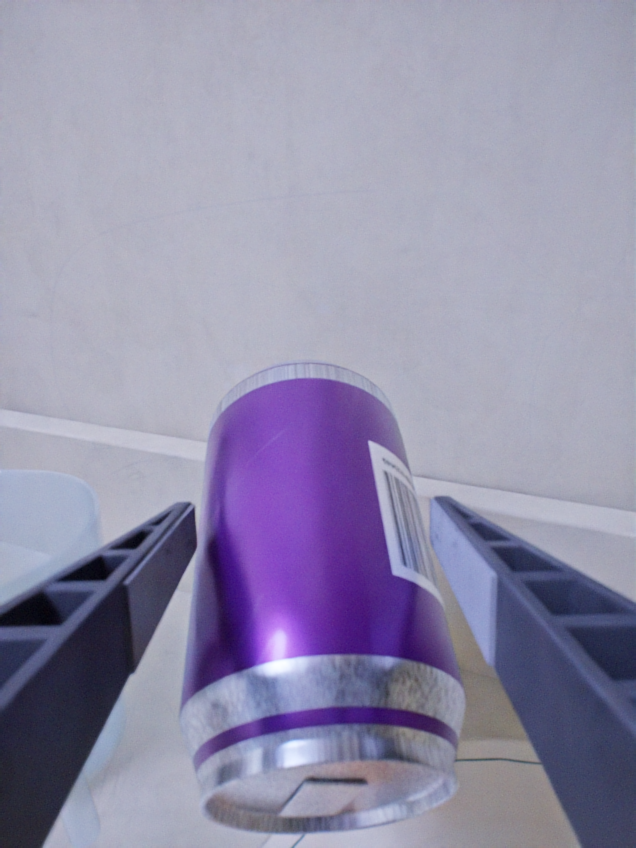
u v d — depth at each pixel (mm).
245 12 230
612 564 243
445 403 265
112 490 347
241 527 139
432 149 224
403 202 237
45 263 323
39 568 388
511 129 212
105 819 237
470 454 271
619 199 208
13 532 406
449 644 131
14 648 77
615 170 205
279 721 108
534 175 215
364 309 262
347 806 136
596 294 223
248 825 134
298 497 140
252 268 275
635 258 213
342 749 105
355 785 121
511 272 232
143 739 269
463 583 114
